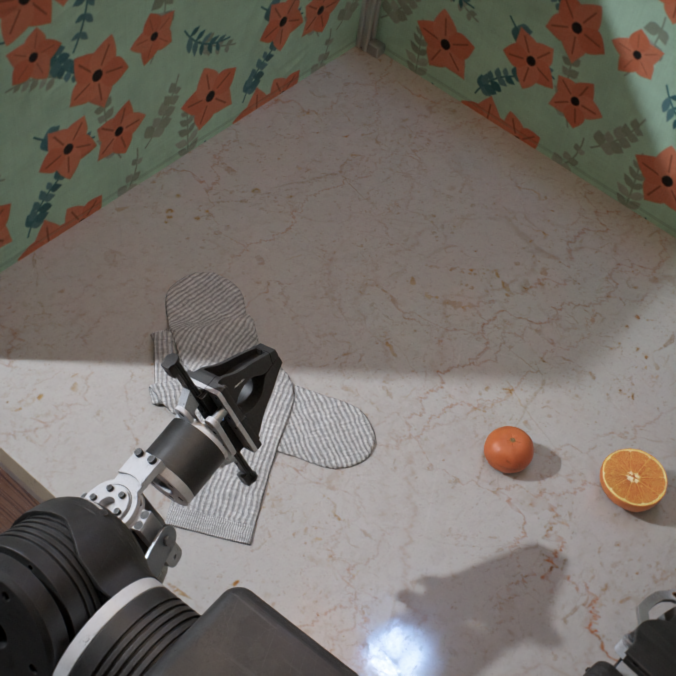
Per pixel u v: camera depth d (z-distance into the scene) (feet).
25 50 4.056
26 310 4.554
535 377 4.646
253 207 5.033
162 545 3.207
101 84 4.471
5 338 4.462
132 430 4.277
